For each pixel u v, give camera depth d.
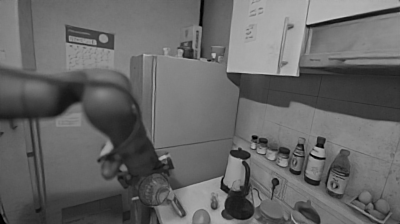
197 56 1.209
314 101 0.819
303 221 0.692
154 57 0.795
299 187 0.762
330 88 0.757
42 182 1.237
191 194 0.883
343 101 0.715
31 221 1.245
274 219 0.721
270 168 0.903
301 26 0.556
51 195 1.282
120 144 0.310
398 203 0.573
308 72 0.769
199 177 1.056
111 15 1.251
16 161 1.138
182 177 0.990
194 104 0.932
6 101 0.198
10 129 1.091
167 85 0.833
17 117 0.214
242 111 1.280
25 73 0.206
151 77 0.786
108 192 1.499
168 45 1.511
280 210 0.755
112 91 0.237
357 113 0.674
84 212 1.409
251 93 1.196
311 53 0.551
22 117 0.216
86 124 1.309
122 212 1.564
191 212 0.766
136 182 0.432
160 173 0.455
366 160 0.652
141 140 0.334
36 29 1.063
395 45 0.385
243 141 1.217
